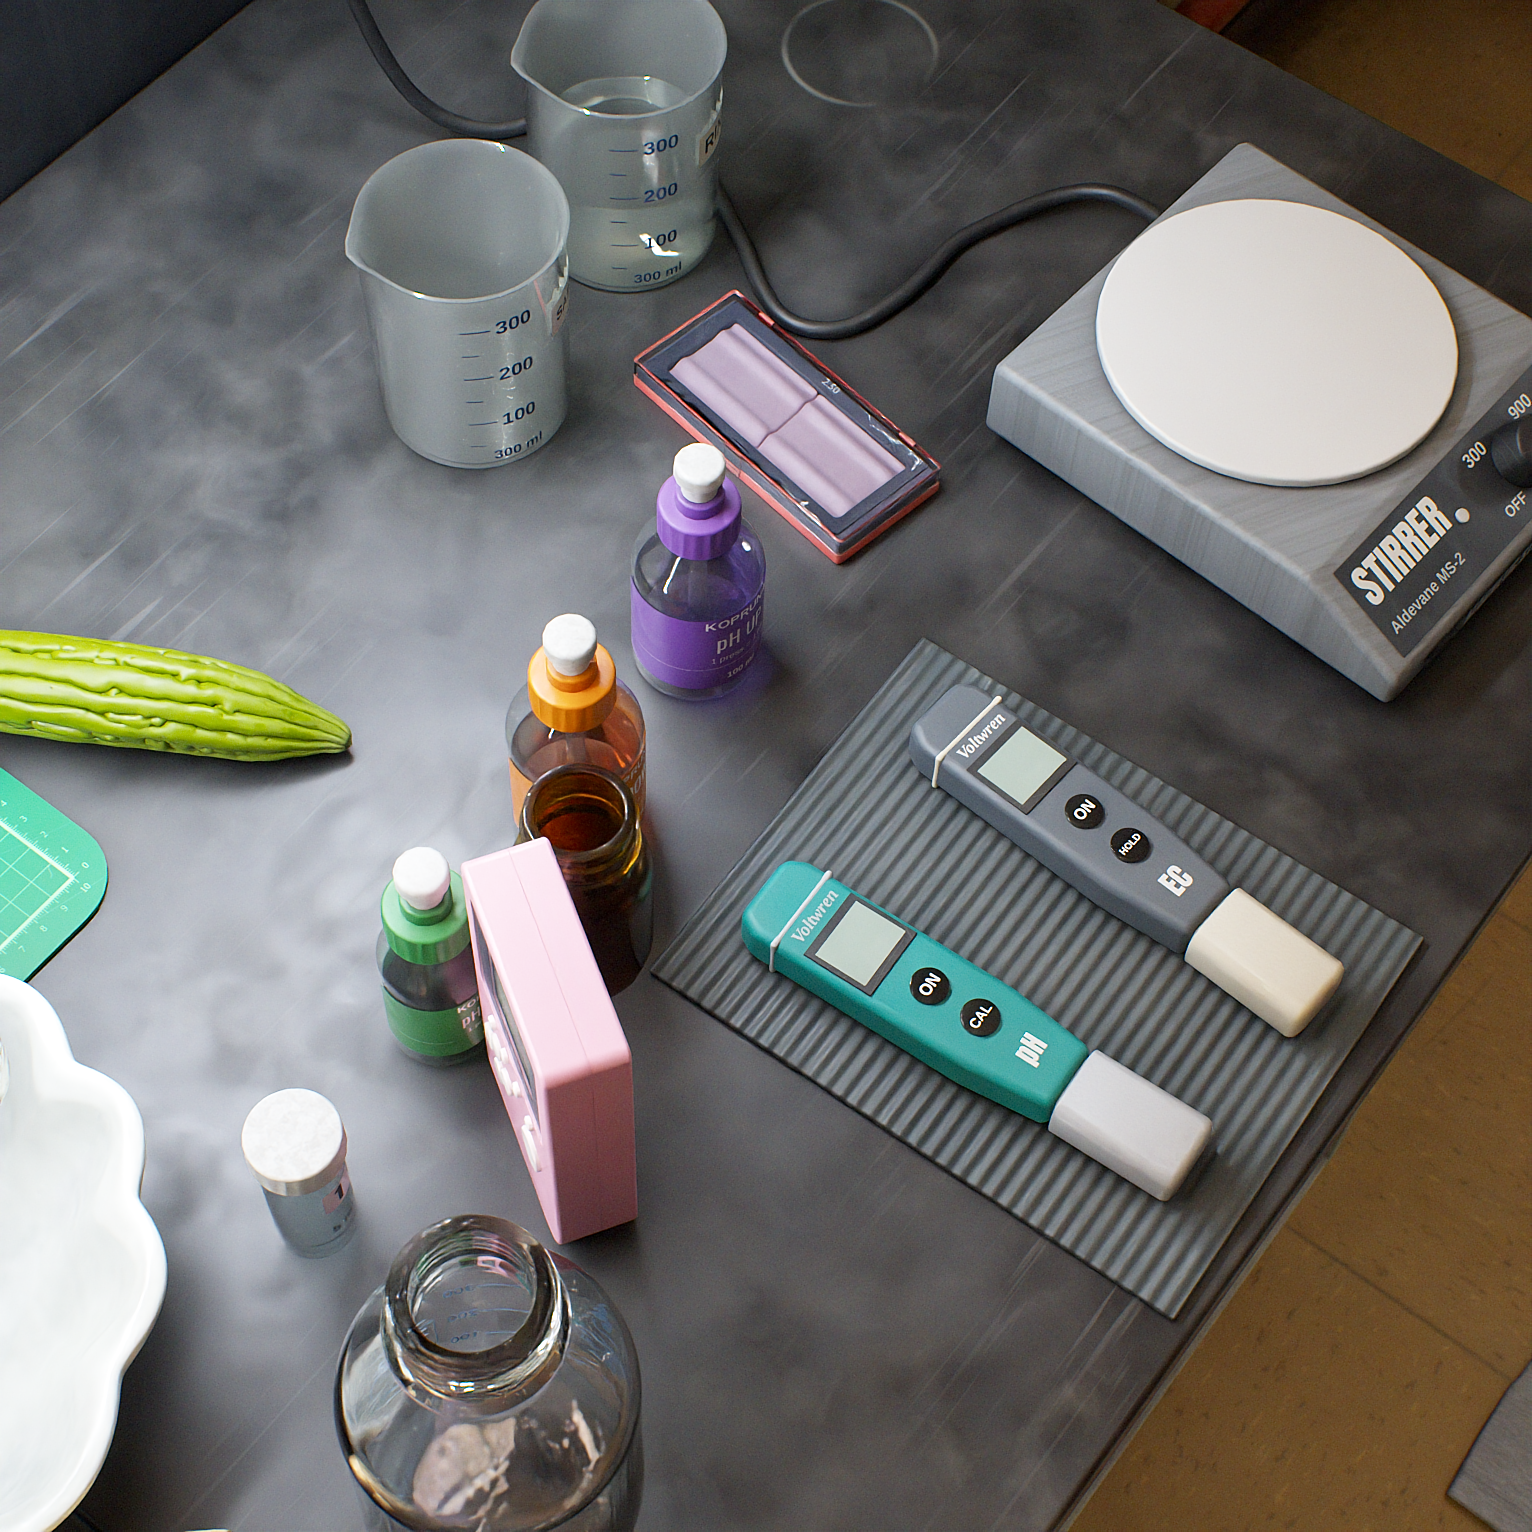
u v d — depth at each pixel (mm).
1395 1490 1751
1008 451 1041
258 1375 845
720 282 1081
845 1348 855
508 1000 773
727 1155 888
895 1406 846
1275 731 978
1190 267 1025
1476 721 983
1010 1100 886
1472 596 984
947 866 943
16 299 1067
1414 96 2397
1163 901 915
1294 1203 1725
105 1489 826
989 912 934
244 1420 838
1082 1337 859
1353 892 945
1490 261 1098
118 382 1047
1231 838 951
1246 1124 895
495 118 1124
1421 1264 1831
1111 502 1011
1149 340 1006
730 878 938
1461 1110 1891
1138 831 927
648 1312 859
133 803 950
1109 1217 877
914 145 1122
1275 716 982
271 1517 823
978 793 939
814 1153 889
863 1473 835
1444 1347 1801
